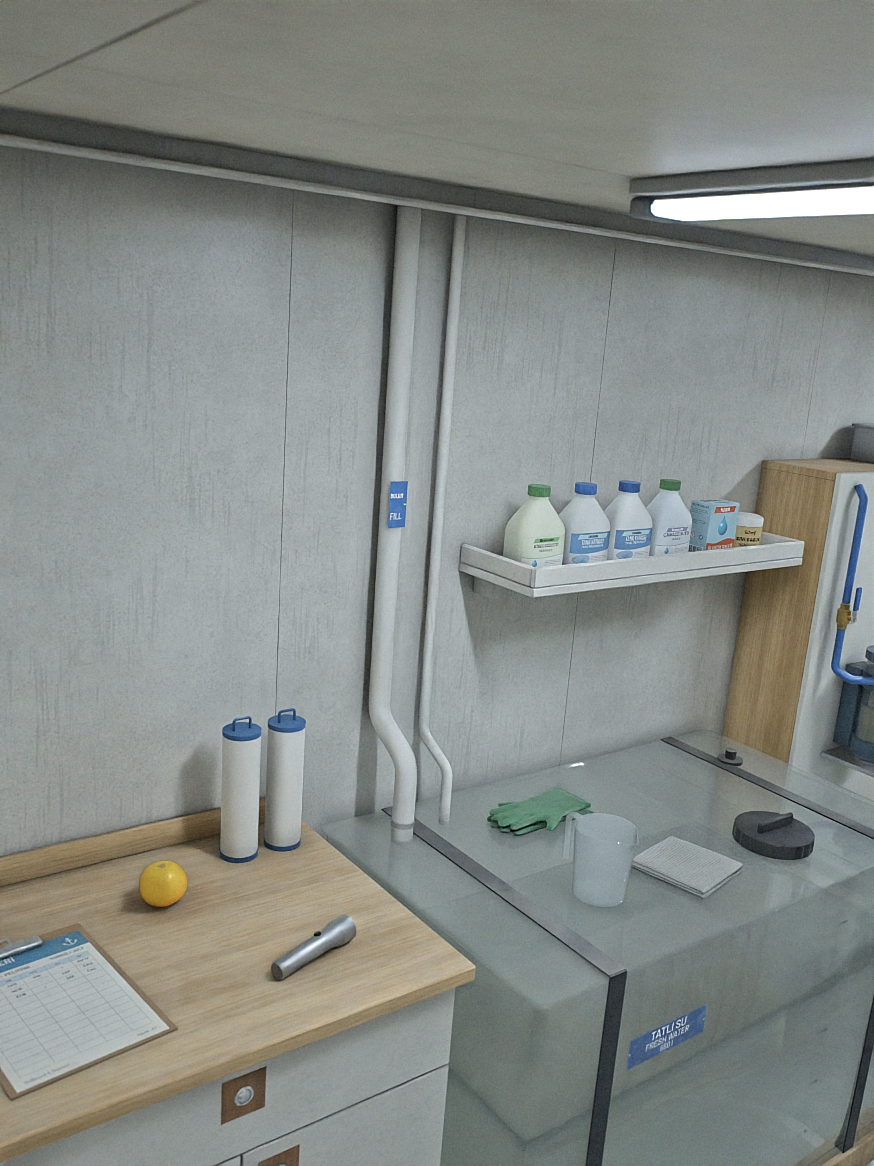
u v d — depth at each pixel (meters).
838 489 2.569
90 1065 1.384
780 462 2.706
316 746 2.122
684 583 2.677
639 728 2.713
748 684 2.840
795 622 2.703
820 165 1.197
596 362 2.314
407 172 1.526
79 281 1.636
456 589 2.238
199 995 1.545
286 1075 1.515
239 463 1.871
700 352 2.503
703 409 2.558
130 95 1.104
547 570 2.047
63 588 1.739
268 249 1.805
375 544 2.086
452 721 2.324
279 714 1.928
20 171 1.550
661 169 1.330
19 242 1.572
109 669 1.822
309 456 1.950
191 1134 1.440
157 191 1.672
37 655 1.741
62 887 1.800
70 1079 1.361
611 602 2.533
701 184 1.332
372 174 1.550
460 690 2.315
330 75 0.943
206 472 1.838
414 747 2.277
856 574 2.706
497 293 2.111
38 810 1.808
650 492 2.519
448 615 2.242
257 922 1.739
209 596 1.900
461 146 1.268
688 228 1.956
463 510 2.196
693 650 2.766
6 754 1.751
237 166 1.429
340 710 2.136
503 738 2.430
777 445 2.763
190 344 1.765
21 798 1.785
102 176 1.618
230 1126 1.477
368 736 2.195
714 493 2.660
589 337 2.284
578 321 2.255
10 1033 1.432
